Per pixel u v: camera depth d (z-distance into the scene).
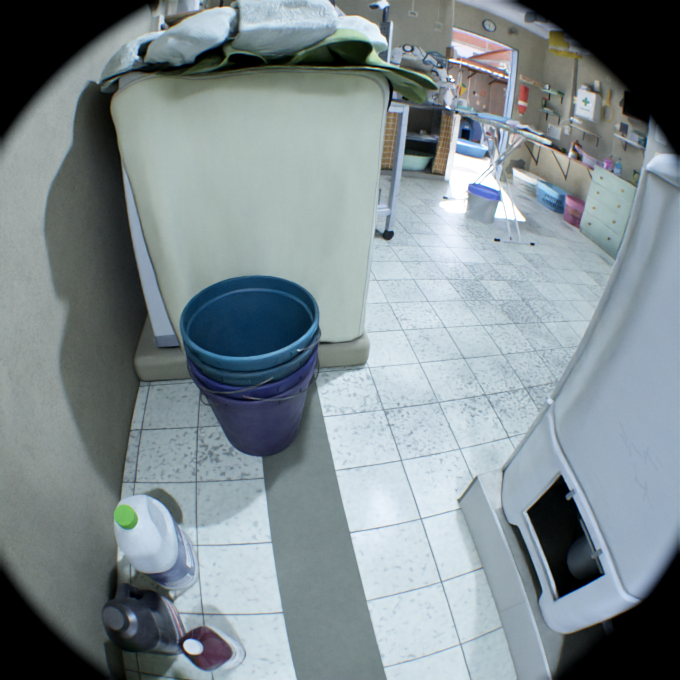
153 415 1.097
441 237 2.302
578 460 0.525
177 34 0.450
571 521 0.718
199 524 0.845
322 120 0.752
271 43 0.514
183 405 1.142
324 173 0.851
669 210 0.281
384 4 1.150
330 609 0.705
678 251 0.282
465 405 1.218
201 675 0.520
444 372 1.337
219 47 0.609
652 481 0.341
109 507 0.775
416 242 2.197
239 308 0.979
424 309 1.636
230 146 0.750
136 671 0.477
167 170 0.730
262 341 1.050
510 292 1.840
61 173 0.565
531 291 1.881
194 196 0.817
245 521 0.870
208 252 0.941
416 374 1.321
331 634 0.654
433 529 0.878
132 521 0.533
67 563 0.480
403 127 1.686
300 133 0.769
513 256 2.224
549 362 1.421
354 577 0.774
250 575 0.757
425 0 2.354
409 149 3.719
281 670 0.567
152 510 0.616
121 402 1.005
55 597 0.381
